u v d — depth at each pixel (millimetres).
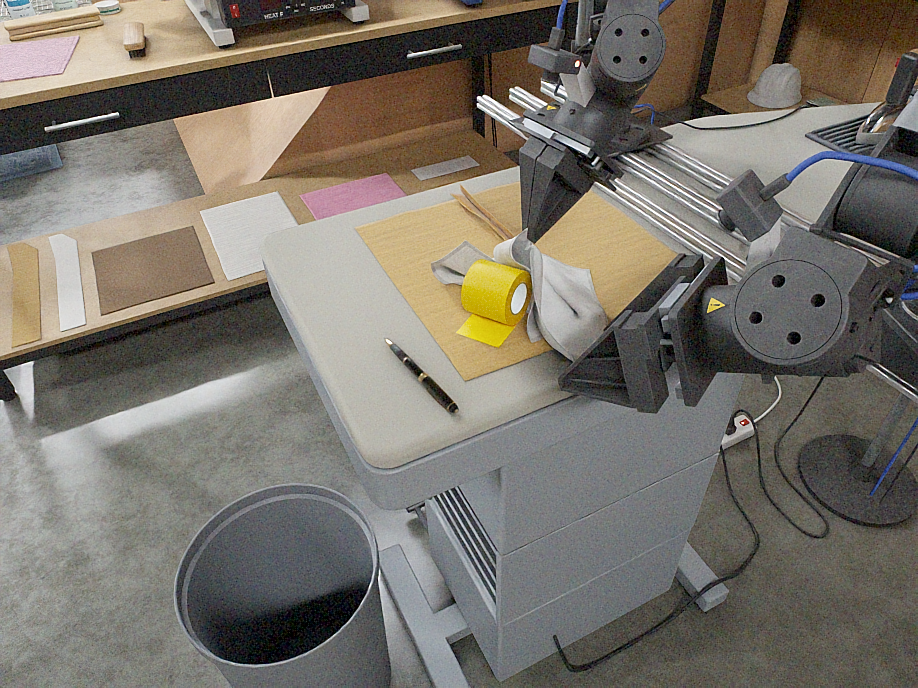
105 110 1654
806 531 1582
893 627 1410
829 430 1819
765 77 3043
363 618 1050
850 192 407
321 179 2635
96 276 2179
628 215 932
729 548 1562
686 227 872
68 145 3321
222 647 1180
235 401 1964
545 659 1384
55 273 2203
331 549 1287
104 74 1620
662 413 950
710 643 1398
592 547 1111
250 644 1314
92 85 1596
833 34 3041
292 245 899
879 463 1701
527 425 698
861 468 1643
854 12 2920
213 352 2128
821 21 3072
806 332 349
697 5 3121
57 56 1722
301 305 801
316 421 1897
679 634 1415
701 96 3162
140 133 3400
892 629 1407
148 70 1632
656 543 1230
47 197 2925
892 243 402
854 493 1636
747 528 1600
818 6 3061
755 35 3394
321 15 1931
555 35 606
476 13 1926
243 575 1242
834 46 3055
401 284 824
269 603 1338
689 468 1102
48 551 1605
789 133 1113
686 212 934
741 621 1431
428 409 669
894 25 2786
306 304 802
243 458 1804
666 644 1400
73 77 1612
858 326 346
